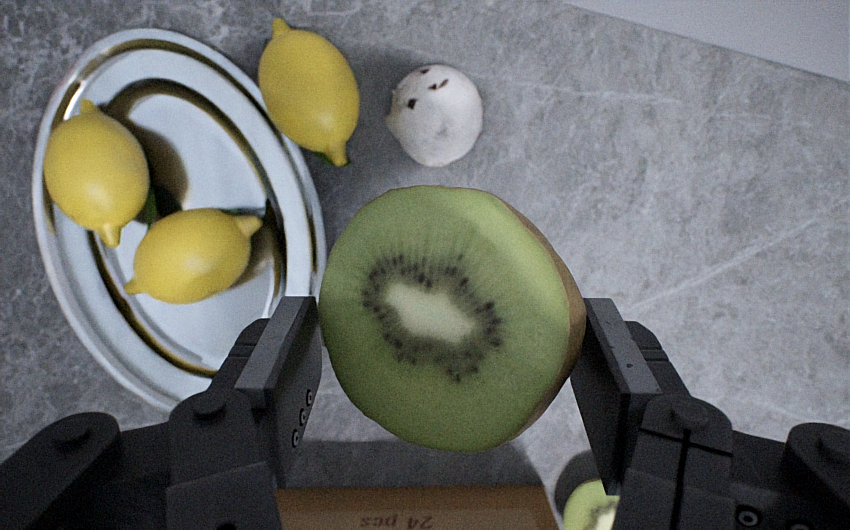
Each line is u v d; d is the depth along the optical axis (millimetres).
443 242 123
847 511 78
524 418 111
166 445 97
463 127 374
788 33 346
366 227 134
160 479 92
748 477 89
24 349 442
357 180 415
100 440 91
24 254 434
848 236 402
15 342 442
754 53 387
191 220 375
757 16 336
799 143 397
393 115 385
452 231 122
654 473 83
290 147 398
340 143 376
